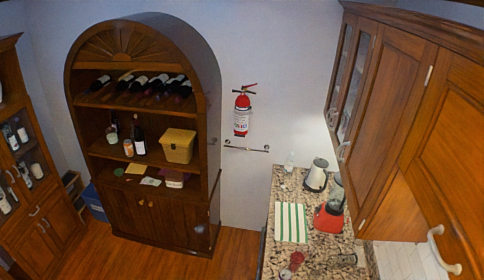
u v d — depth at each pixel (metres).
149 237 2.240
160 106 1.495
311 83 1.627
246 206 2.371
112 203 2.051
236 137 1.962
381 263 1.126
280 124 1.837
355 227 0.854
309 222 1.538
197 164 1.728
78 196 2.477
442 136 0.446
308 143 1.884
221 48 1.597
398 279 0.932
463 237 0.329
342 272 1.235
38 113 2.011
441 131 0.451
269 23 1.459
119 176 1.984
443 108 0.448
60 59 1.810
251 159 2.055
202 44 1.498
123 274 2.012
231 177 2.197
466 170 0.358
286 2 1.371
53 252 1.840
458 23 0.329
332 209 1.405
